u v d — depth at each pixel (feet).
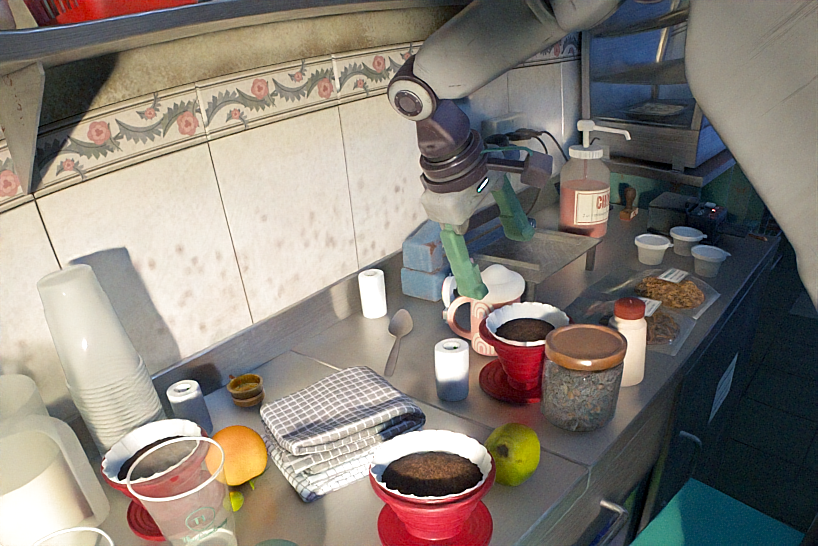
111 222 2.354
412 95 1.570
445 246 1.983
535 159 1.666
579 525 2.289
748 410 6.457
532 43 1.254
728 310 2.964
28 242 2.158
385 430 2.185
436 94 1.557
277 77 2.595
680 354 2.605
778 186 0.965
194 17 1.556
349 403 2.281
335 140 2.974
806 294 8.492
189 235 2.615
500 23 1.247
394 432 2.185
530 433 1.962
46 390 2.425
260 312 3.046
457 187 1.789
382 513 2.041
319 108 2.825
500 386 2.591
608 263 3.521
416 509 1.677
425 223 3.347
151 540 2.139
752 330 3.884
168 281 2.627
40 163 2.060
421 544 1.914
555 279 3.434
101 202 2.294
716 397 3.517
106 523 2.260
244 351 3.005
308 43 2.636
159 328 2.681
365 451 2.174
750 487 5.505
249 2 1.646
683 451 3.280
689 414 3.049
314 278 3.220
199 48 2.296
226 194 2.666
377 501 2.126
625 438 2.278
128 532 2.199
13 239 2.114
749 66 0.935
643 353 2.403
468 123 1.718
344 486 2.204
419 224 3.661
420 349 3.000
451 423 2.444
